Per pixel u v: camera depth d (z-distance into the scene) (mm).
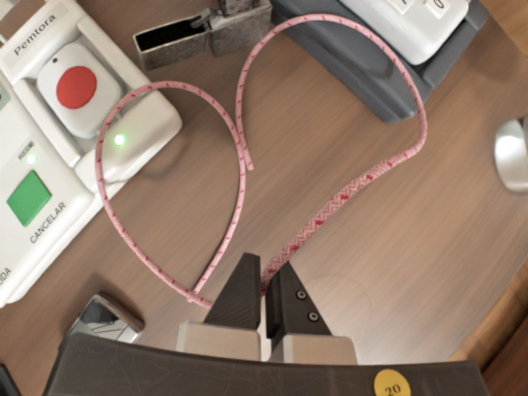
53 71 140
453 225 190
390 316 186
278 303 82
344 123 185
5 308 168
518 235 195
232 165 180
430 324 189
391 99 155
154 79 177
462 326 191
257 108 181
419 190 188
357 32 151
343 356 68
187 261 178
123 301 175
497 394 846
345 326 184
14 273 138
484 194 192
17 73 138
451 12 139
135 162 159
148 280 176
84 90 139
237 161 180
